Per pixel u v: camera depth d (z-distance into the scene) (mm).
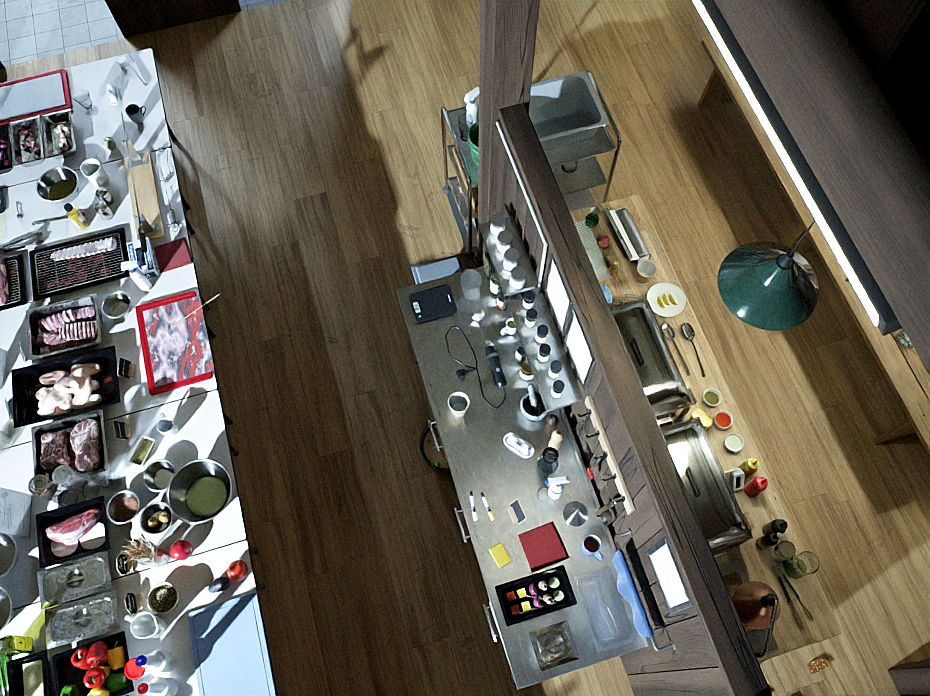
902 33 1039
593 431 3438
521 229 3719
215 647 3591
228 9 6063
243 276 5201
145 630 3635
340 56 5922
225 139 5637
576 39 5958
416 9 6096
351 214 5378
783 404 4808
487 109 3531
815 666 4206
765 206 5361
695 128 5622
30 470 3945
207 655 3578
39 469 3903
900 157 1077
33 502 3882
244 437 4769
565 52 5910
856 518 4534
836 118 1186
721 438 3841
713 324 5023
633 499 3113
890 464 4655
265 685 3526
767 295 2677
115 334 4232
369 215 5373
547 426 3718
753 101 1480
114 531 3822
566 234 3213
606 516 3400
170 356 4155
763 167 5485
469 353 3990
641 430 2886
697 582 2674
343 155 5569
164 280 4357
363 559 4479
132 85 4895
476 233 5017
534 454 3780
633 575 3458
